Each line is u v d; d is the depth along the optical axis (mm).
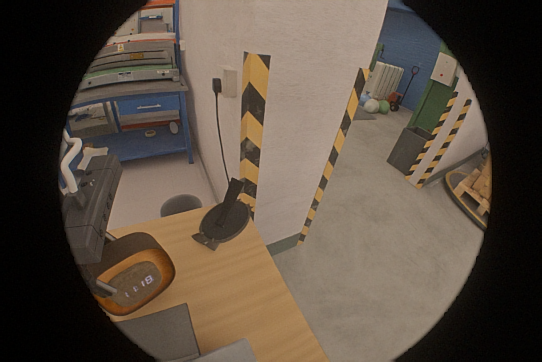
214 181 1378
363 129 3292
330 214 1569
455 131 1602
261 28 414
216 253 371
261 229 956
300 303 1002
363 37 549
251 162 648
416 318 962
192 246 374
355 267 1215
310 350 261
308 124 671
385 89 4862
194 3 976
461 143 1989
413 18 4286
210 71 859
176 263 341
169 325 209
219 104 815
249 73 467
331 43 517
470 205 1821
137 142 1703
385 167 2330
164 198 1454
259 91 508
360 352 822
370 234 1453
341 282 1124
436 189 2110
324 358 253
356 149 2608
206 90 1018
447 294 1079
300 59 508
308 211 1076
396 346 835
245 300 310
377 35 565
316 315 960
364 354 813
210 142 1204
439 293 1091
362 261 1256
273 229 1013
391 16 4861
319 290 1072
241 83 541
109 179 172
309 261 1214
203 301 298
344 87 643
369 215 1619
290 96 568
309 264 1197
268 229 989
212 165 1314
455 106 1549
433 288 1123
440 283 1153
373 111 4167
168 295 295
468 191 1820
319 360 250
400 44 4932
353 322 944
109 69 1356
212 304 297
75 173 1492
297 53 493
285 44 463
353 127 3290
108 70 1324
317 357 253
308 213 1084
